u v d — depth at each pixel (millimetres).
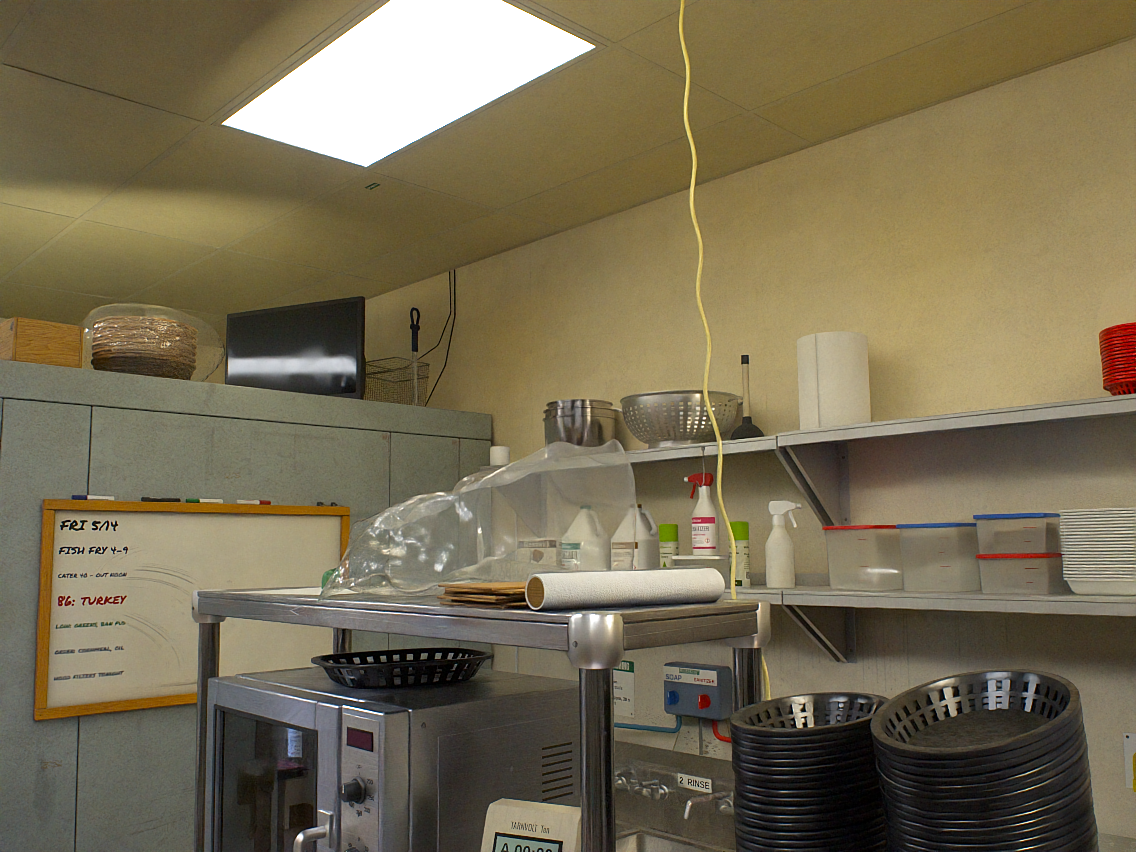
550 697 1545
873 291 3116
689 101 2980
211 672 1890
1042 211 2748
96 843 3101
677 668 3466
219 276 4819
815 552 3198
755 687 1337
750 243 3481
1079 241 2669
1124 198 2592
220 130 3134
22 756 2977
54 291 5048
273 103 2958
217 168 3454
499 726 1469
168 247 4346
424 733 1375
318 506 3751
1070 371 2662
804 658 3197
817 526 3200
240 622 3503
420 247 4403
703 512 3196
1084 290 2651
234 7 2422
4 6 2386
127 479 3282
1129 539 2278
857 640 3065
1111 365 2313
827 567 3162
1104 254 2619
